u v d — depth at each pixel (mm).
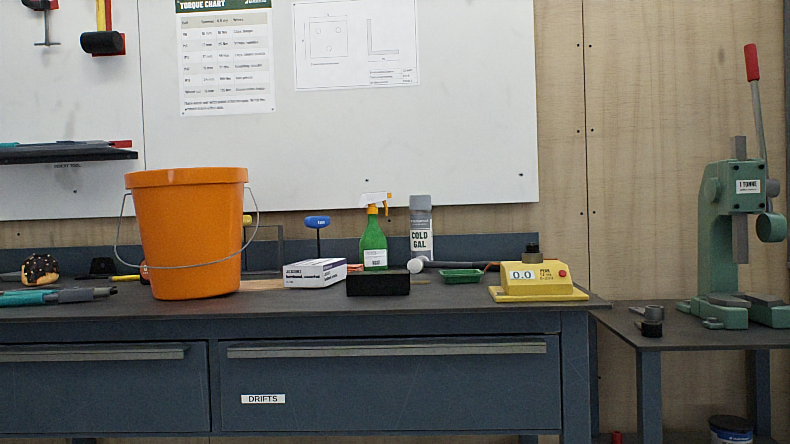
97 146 1646
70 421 1160
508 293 1093
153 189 1204
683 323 1396
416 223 1682
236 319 1127
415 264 1566
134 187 1213
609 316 1508
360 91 1761
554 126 1760
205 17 1787
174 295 1237
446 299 1138
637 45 1736
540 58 1757
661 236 1747
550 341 1088
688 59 1726
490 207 1781
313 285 1342
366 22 1753
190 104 1798
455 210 1789
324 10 1760
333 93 1767
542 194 1769
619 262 1758
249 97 1785
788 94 1689
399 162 1759
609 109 1747
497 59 1730
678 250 1744
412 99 1751
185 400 1141
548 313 1084
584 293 1091
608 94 1746
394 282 1209
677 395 1757
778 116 1713
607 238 1758
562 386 1089
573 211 1764
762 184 1338
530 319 1087
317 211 1819
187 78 1797
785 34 1695
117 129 1819
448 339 1101
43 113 1834
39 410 1163
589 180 1757
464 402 1103
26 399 1165
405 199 1761
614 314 1531
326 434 1131
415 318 1102
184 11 1791
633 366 1764
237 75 1785
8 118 1843
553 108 1759
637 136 1743
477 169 1743
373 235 1665
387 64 1752
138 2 1803
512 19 1723
